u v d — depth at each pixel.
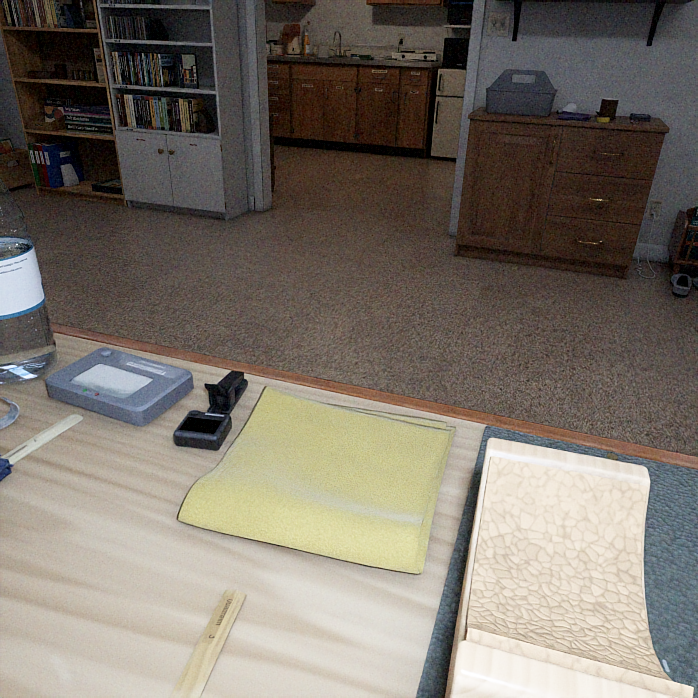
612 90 3.162
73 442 0.422
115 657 0.279
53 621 0.295
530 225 3.210
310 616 0.302
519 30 3.182
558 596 0.197
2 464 0.385
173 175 3.914
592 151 2.946
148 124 3.852
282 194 4.641
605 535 0.210
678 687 0.147
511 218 3.222
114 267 3.122
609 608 0.193
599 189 3.012
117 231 3.675
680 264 3.419
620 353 2.422
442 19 6.058
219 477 0.370
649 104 3.135
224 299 2.792
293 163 5.760
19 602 0.304
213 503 0.351
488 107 3.119
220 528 0.344
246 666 0.277
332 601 0.310
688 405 2.086
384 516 0.340
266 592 0.314
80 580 0.317
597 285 3.094
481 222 3.285
